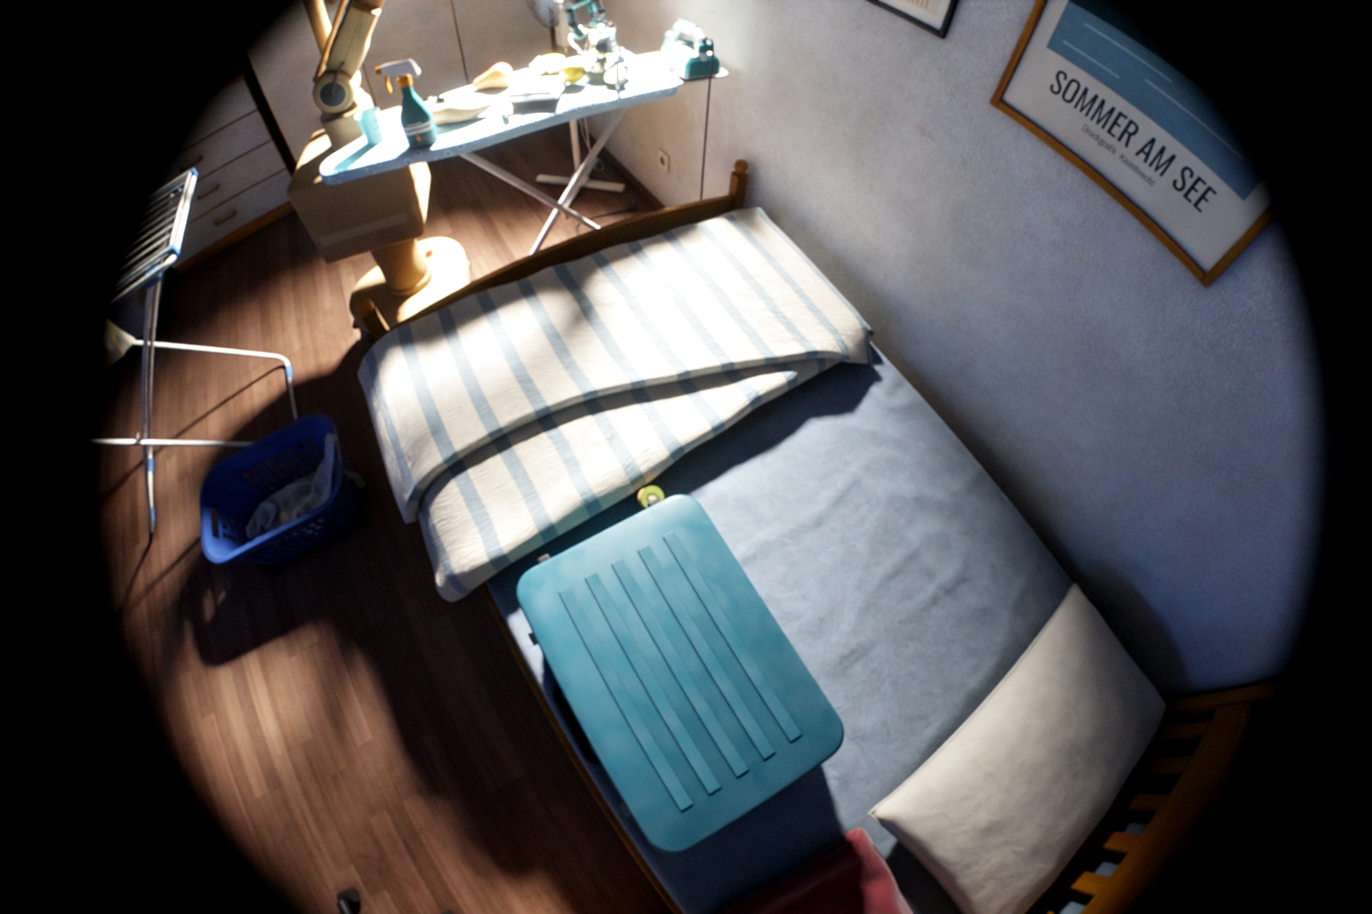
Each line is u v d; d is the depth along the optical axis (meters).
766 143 1.422
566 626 0.786
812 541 1.120
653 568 0.841
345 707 1.206
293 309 1.854
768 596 1.053
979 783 0.763
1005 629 1.047
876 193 1.184
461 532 0.984
